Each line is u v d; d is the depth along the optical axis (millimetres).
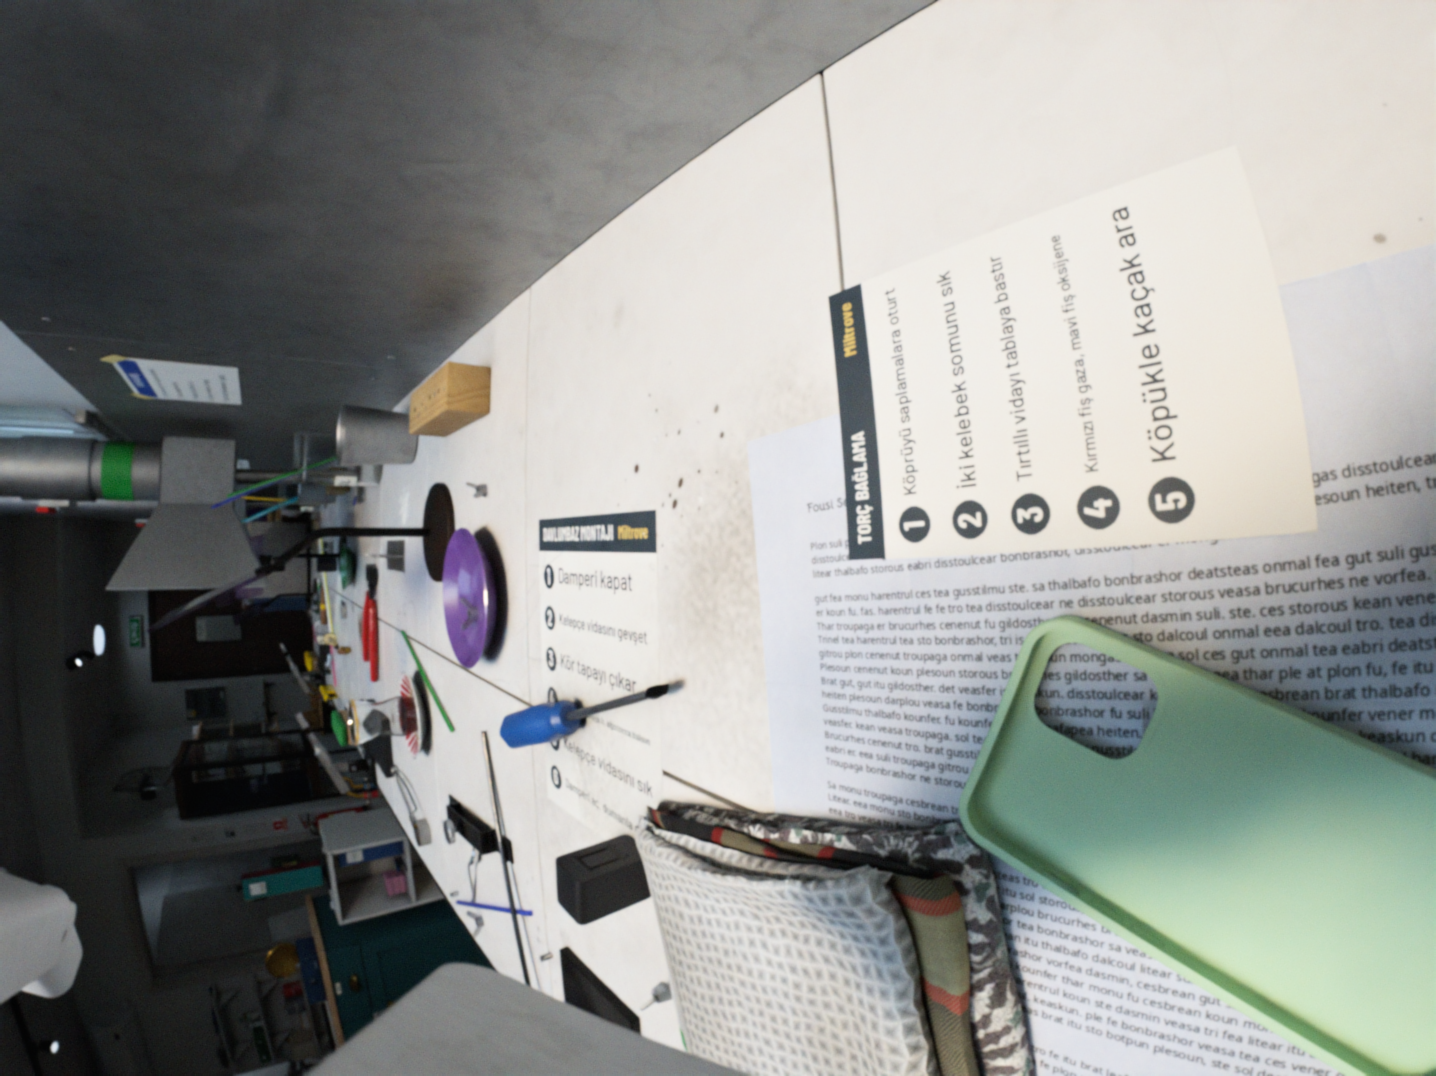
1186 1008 117
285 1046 3243
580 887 281
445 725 622
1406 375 92
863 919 164
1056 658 160
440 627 629
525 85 235
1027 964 155
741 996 214
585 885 282
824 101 234
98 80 173
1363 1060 76
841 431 225
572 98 247
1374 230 95
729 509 274
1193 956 115
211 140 232
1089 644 148
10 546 2552
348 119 240
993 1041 144
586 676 373
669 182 318
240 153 248
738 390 271
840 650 223
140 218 282
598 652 361
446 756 623
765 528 255
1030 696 160
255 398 733
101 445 749
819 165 234
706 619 284
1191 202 129
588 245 388
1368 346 99
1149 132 136
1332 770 98
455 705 590
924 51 193
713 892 225
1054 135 159
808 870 189
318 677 1703
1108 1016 133
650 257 329
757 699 257
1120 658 141
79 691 3679
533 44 210
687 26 206
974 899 156
